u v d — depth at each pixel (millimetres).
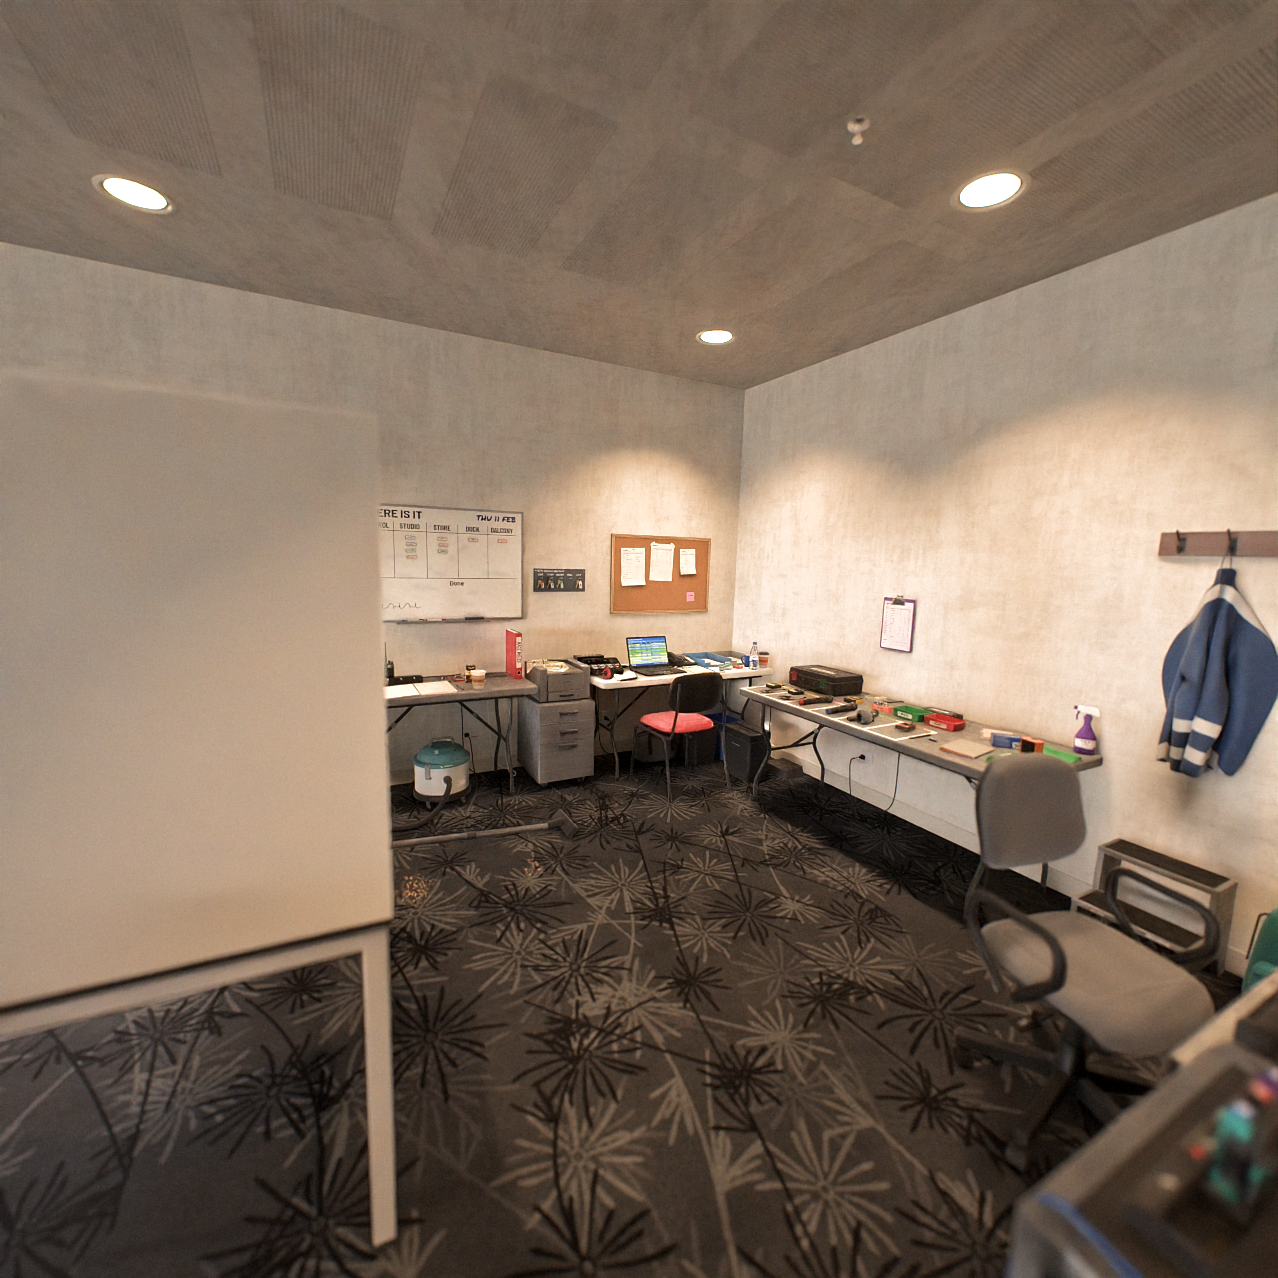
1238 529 2329
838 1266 1355
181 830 1067
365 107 1906
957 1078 1858
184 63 1756
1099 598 2752
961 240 2582
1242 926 2365
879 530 3817
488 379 3979
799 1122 1697
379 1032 1290
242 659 1072
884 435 3756
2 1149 1564
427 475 3879
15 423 903
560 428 4255
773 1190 1513
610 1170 1550
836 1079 1841
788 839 3408
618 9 1538
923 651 3570
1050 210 2349
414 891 2783
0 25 1649
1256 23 1533
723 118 1906
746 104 1845
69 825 996
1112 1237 652
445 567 3996
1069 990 1543
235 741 1085
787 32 1591
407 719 4025
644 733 4677
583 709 4030
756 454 4856
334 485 1099
